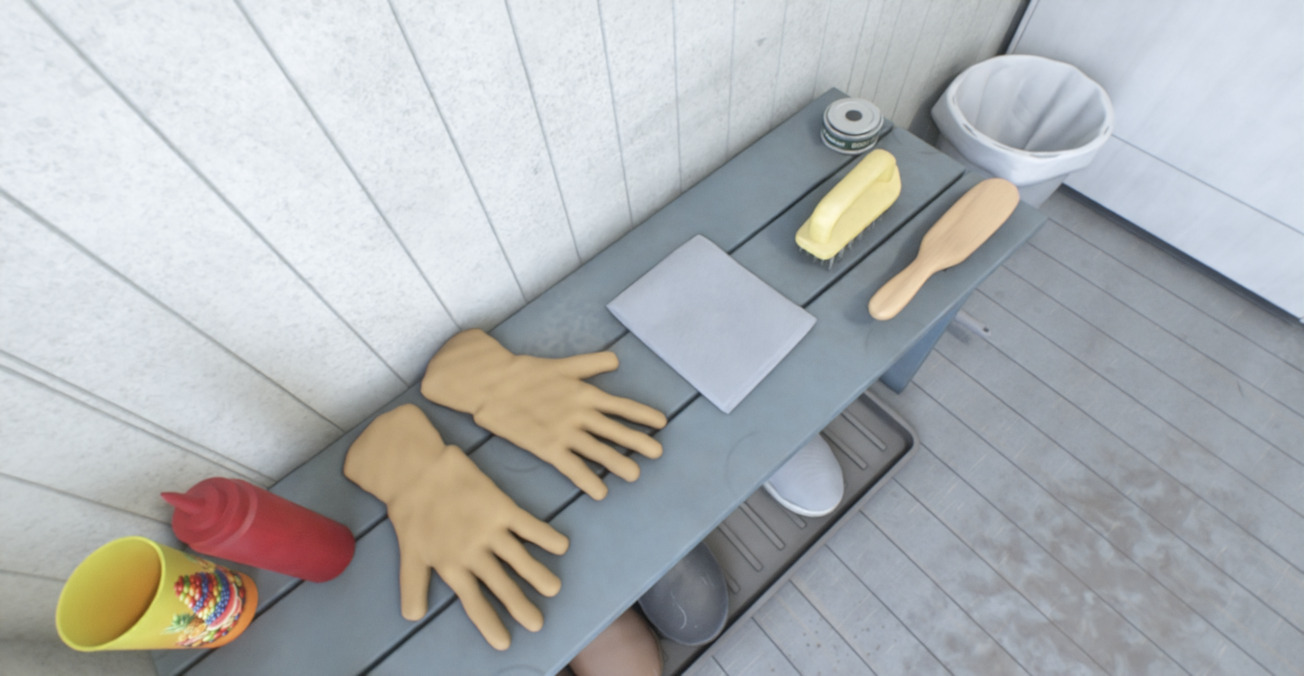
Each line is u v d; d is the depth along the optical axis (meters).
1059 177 1.046
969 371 1.113
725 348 0.654
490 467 0.617
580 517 0.585
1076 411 1.061
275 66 0.393
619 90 0.607
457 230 0.588
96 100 0.345
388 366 0.653
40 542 0.511
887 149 0.781
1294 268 1.037
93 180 0.369
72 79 0.332
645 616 0.924
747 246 0.725
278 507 0.483
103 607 0.492
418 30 0.438
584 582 0.556
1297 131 0.927
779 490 0.981
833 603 0.946
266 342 0.528
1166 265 1.186
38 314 0.397
